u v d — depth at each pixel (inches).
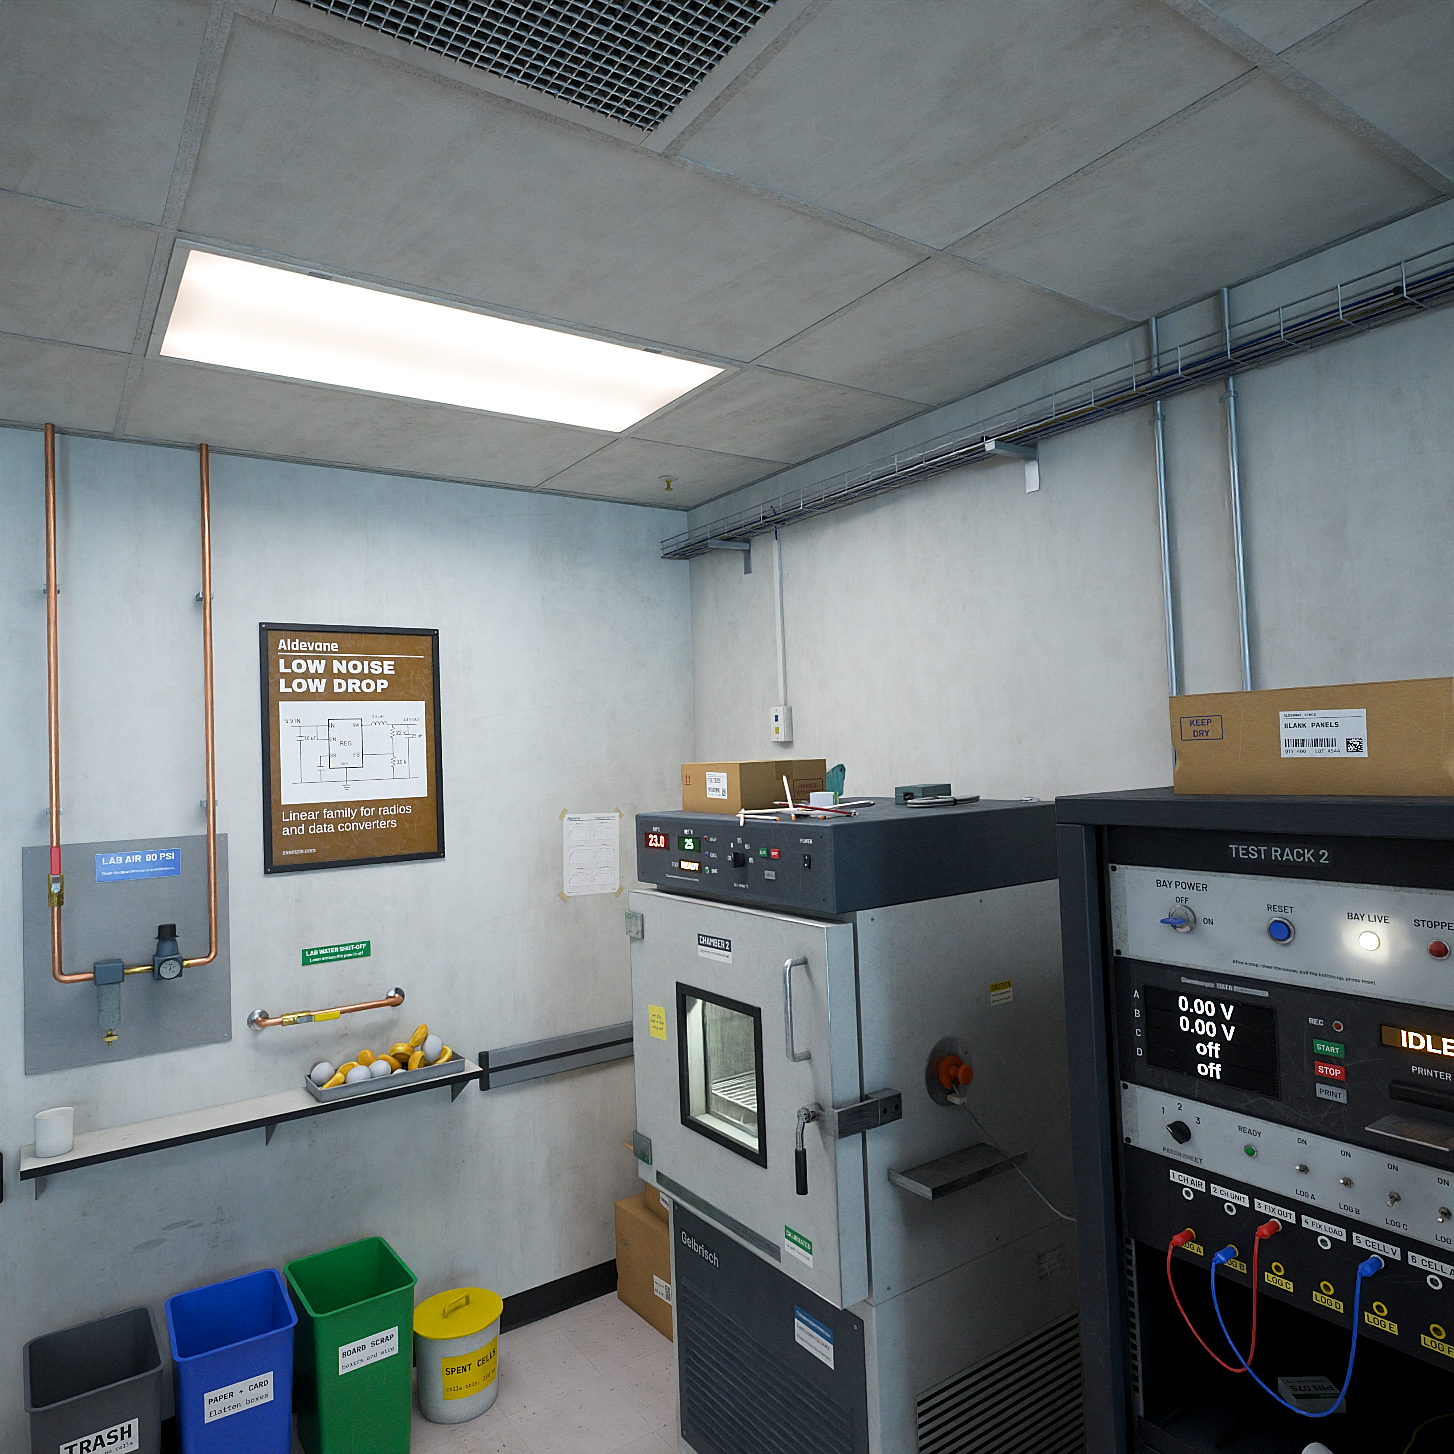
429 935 124.23
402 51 50.44
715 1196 85.94
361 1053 116.74
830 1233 73.49
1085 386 92.69
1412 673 70.97
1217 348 82.36
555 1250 131.40
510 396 99.28
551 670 135.42
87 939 103.93
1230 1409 56.58
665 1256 124.05
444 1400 109.25
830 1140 73.38
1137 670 88.64
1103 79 55.13
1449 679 46.22
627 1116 138.37
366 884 120.28
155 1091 106.85
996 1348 81.44
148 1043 106.52
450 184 62.74
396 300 77.84
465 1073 117.84
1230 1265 51.60
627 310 81.43
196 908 109.73
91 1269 102.83
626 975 139.43
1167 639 85.36
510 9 48.03
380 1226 119.13
